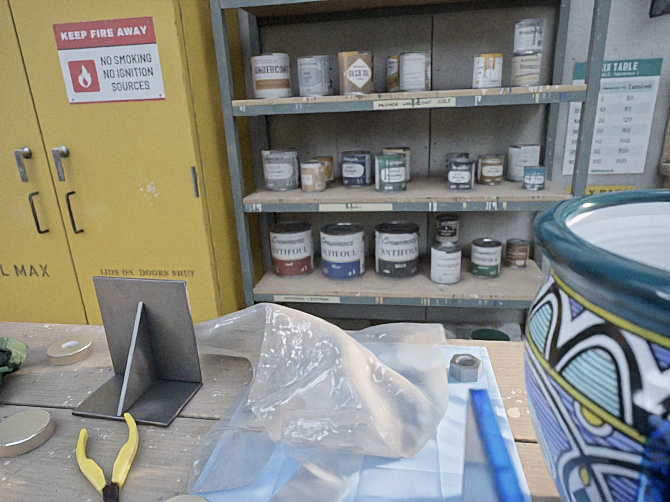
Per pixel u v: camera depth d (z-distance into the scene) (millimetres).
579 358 209
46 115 1497
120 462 375
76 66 1426
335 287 1732
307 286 1754
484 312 2070
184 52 1388
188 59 1407
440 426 413
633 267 176
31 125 1517
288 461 381
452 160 1596
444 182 1764
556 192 1507
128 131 1470
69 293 1719
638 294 169
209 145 1558
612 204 300
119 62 1401
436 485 351
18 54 1443
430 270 1856
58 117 1492
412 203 1544
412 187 1697
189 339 470
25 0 1384
